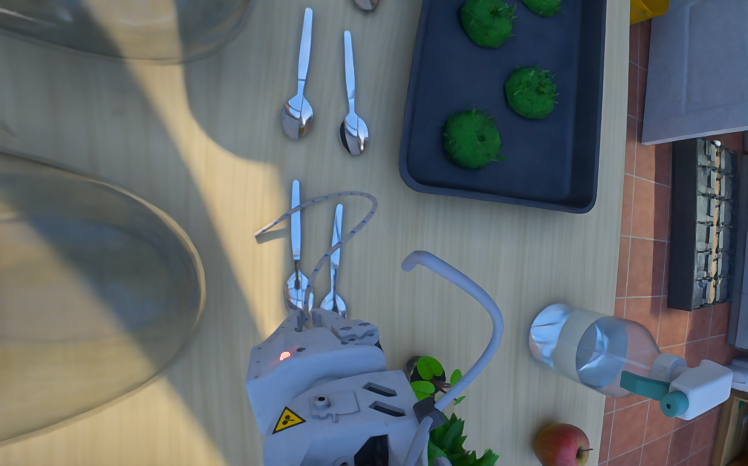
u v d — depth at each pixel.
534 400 0.425
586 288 0.457
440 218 0.337
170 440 0.219
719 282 2.161
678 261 2.000
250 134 0.231
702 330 2.357
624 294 1.842
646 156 1.851
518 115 0.371
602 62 0.385
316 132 0.261
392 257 0.314
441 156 0.328
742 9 1.369
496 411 0.395
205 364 0.227
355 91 0.275
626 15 0.456
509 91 0.353
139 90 0.196
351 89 0.268
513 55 0.358
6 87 0.174
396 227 0.313
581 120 0.404
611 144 0.459
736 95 1.398
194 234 0.217
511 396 0.405
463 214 0.351
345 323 0.181
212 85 0.214
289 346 0.148
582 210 0.388
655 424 2.152
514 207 0.384
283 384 0.140
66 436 0.194
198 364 0.225
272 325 0.256
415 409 0.140
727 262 2.206
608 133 0.454
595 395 0.487
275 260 0.254
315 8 0.245
